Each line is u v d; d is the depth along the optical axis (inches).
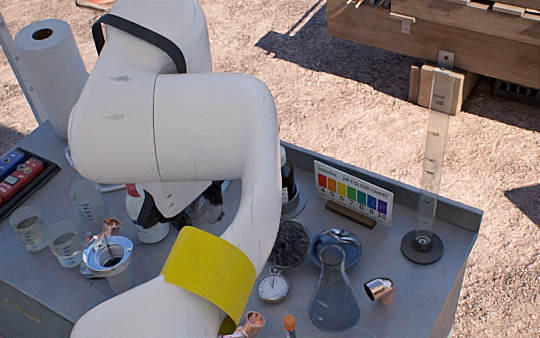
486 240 79.05
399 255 40.99
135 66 16.48
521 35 81.28
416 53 94.38
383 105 99.62
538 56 83.97
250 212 14.19
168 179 16.44
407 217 43.21
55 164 49.43
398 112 98.09
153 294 13.02
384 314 37.98
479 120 95.09
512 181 85.72
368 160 91.11
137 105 15.48
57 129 51.96
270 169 14.90
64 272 42.48
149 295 13.00
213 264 13.48
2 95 110.93
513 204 82.82
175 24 16.95
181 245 13.57
